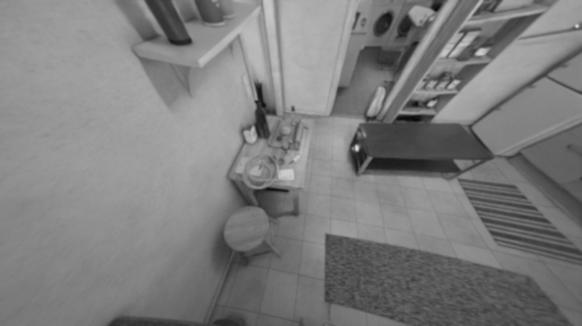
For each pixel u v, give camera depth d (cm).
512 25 175.2
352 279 144.2
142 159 62.2
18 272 45.7
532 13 158.8
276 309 133.2
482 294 144.0
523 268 156.9
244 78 127.7
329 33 196.5
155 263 75.2
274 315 131.3
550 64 208.2
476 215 181.9
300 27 196.5
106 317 63.7
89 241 53.9
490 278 150.4
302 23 193.6
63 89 45.9
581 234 175.9
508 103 225.6
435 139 188.0
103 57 51.6
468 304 139.8
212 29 72.5
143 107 60.7
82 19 48.7
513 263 158.4
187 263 94.8
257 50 222.8
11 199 42.5
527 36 185.8
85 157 49.7
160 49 57.8
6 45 40.8
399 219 176.8
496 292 145.6
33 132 43.2
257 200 188.9
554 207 190.0
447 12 177.0
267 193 194.5
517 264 158.2
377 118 277.4
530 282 151.3
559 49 199.1
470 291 144.4
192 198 89.2
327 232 167.5
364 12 416.2
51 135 45.0
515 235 171.5
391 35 454.8
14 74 41.3
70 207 49.1
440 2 450.6
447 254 158.9
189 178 84.9
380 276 146.1
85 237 52.9
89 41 49.5
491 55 182.8
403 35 451.4
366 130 198.7
